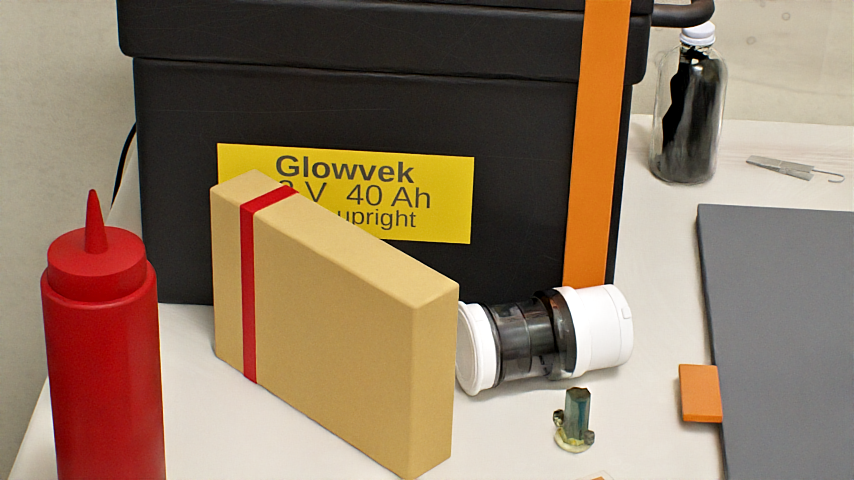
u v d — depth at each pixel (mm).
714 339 1160
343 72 1102
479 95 1106
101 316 908
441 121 1116
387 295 1006
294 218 1063
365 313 1026
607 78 1089
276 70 1102
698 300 1226
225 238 1094
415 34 1080
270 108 1115
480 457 1080
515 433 1100
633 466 1080
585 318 1117
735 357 1144
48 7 1437
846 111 1463
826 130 1429
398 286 1010
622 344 1127
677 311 1214
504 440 1094
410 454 1046
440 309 1011
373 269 1023
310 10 1074
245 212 1070
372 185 1139
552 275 1170
